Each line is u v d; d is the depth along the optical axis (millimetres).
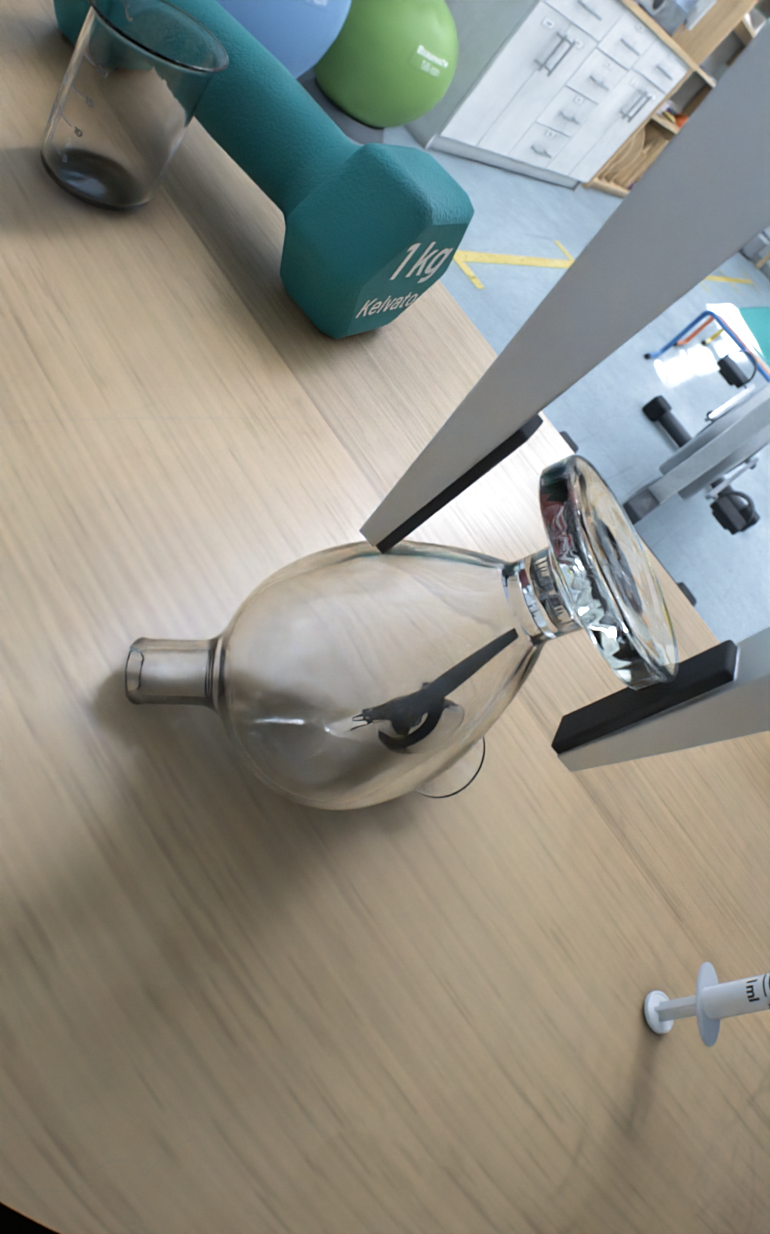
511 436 91
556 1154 113
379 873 129
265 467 173
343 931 118
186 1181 82
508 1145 110
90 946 95
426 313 274
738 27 3942
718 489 1868
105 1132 81
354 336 233
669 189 69
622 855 168
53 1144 77
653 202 70
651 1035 141
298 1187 89
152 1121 85
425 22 2130
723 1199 123
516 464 248
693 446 1871
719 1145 132
